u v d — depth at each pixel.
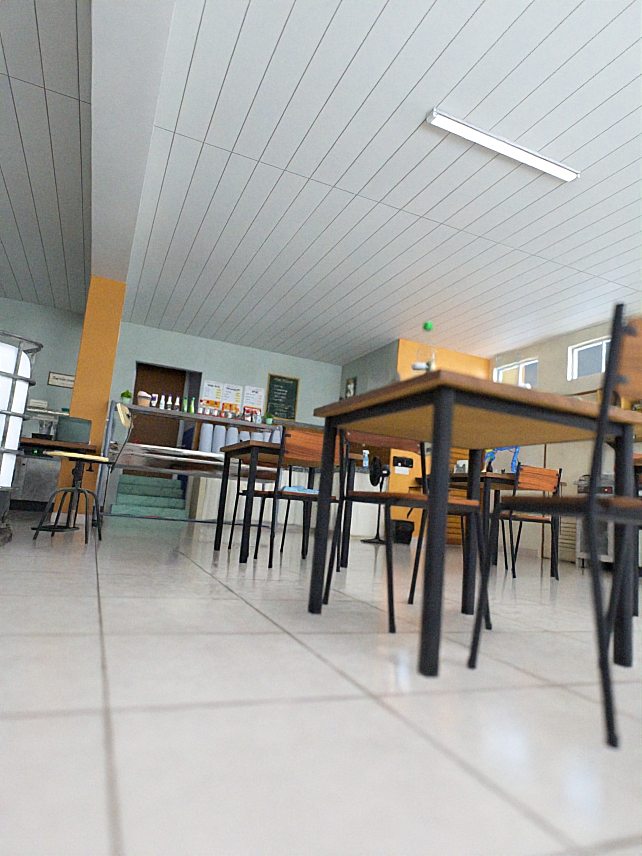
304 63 3.021
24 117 3.687
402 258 5.219
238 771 0.755
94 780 0.698
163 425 9.247
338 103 3.296
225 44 2.942
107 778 0.706
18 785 0.671
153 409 5.455
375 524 7.226
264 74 3.127
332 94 3.229
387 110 3.317
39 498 6.672
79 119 3.657
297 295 6.380
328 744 0.868
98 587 2.035
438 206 4.290
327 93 3.224
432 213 4.397
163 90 3.321
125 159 3.568
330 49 2.913
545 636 1.885
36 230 5.334
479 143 3.461
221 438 8.191
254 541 5.049
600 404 1.080
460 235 4.698
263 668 1.232
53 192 4.606
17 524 4.526
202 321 7.648
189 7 2.739
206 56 3.034
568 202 4.082
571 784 0.807
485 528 3.980
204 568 2.843
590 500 1.077
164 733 0.853
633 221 4.252
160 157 3.990
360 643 1.545
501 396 1.453
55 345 7.594
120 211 4.244
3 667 1.084
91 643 1.304
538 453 7.034
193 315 7.428
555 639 1.850
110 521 6.064
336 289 6.102
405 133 3.502
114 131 3.298
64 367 7.611
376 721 0.981
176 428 9.328
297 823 0.645
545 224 4.406
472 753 0.883
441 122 3.304
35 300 7.406
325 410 1.954
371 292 6.098
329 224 4.717
